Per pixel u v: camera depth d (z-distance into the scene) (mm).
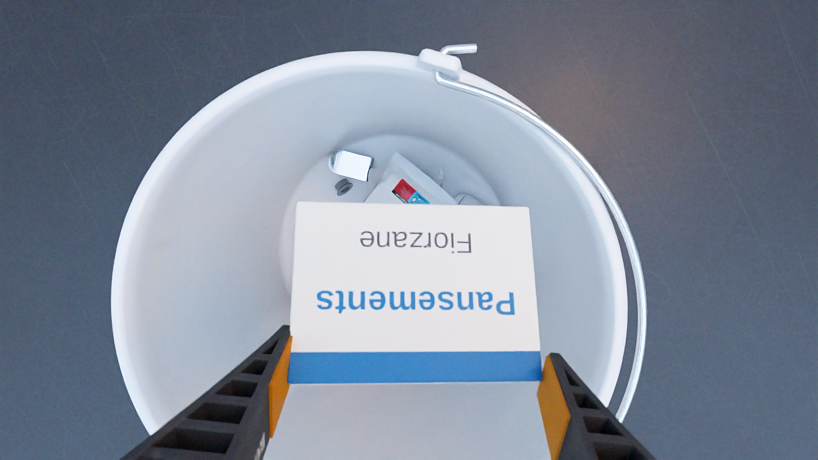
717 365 600
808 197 577
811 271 586
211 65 583
